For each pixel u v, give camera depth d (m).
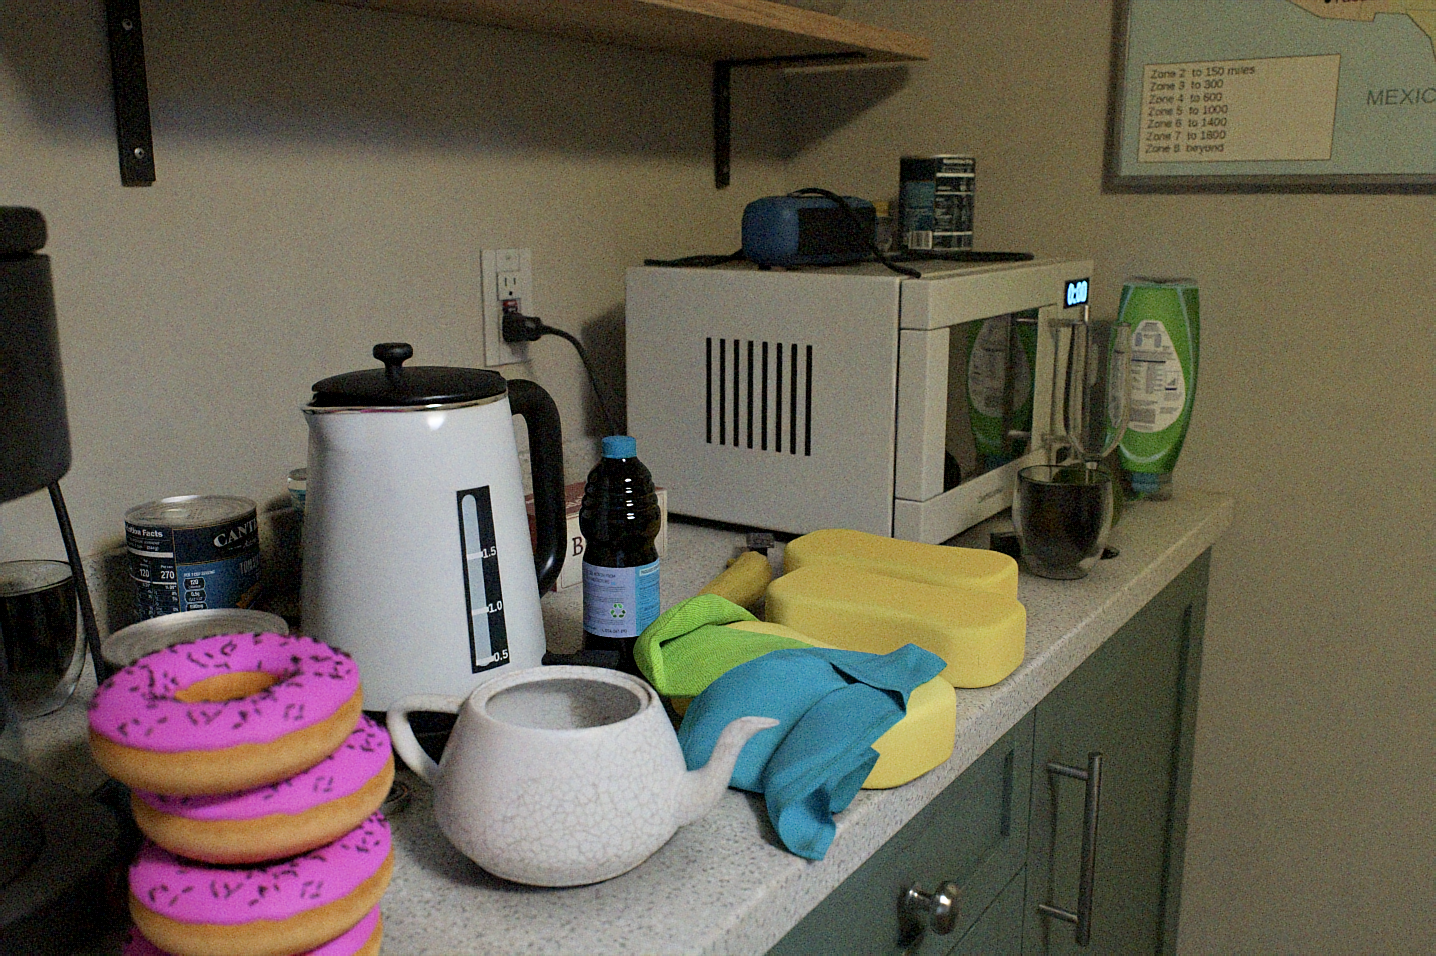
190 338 0.993
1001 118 1.509
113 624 0.946
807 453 1.187
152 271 0.960
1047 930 1.092
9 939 0.532
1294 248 1.356
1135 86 1.406
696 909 0.601
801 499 1.200
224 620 0.673
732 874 0.632
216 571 0.874
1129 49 1.403
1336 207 1.327
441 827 0.621
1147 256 1.443
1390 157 1.281
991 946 0.974
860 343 1.135
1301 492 1.396
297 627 0.991
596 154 1.368
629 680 0.677
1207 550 1.433
